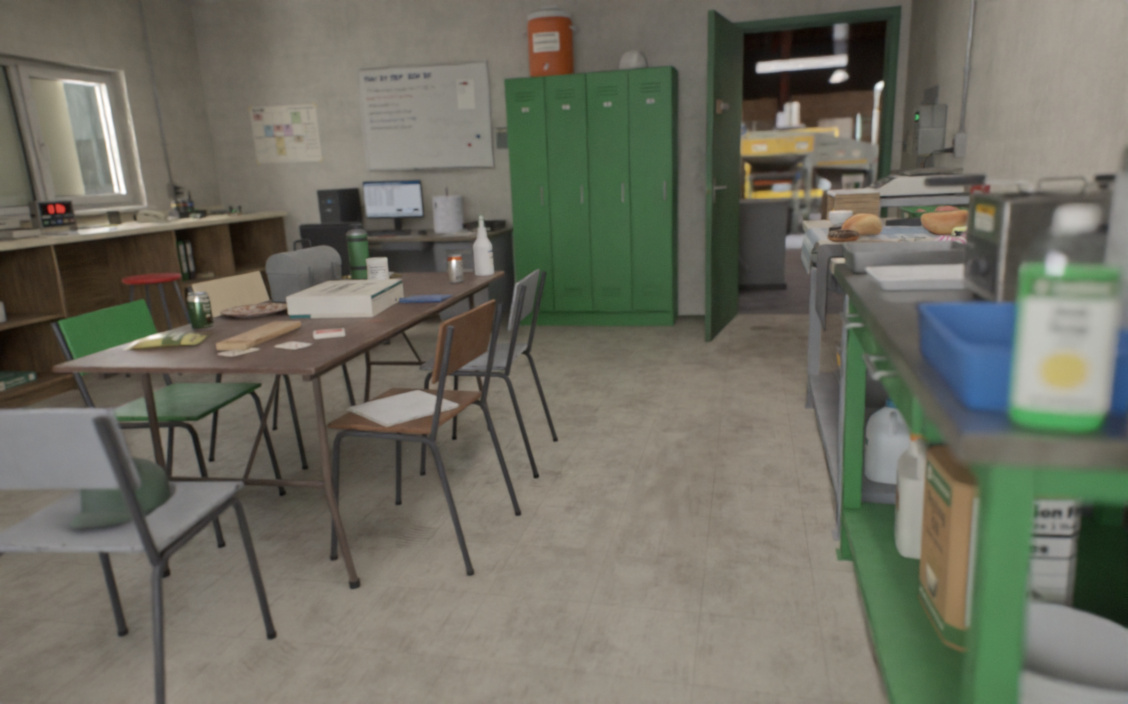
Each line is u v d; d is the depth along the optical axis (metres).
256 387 2.993
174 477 2.456
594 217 5.857
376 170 6.634
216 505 1.936
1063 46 2.792
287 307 2.893
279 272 3.077
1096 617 1.417
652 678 1.937
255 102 6.755
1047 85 2.921
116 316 2.863
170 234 5.645
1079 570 2.032
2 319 4.550
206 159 6.863
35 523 1.873
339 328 2.555
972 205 1.683
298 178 6.833
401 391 2.810
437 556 2.579
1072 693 1.249
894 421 2.535
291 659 2.085
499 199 6.466
